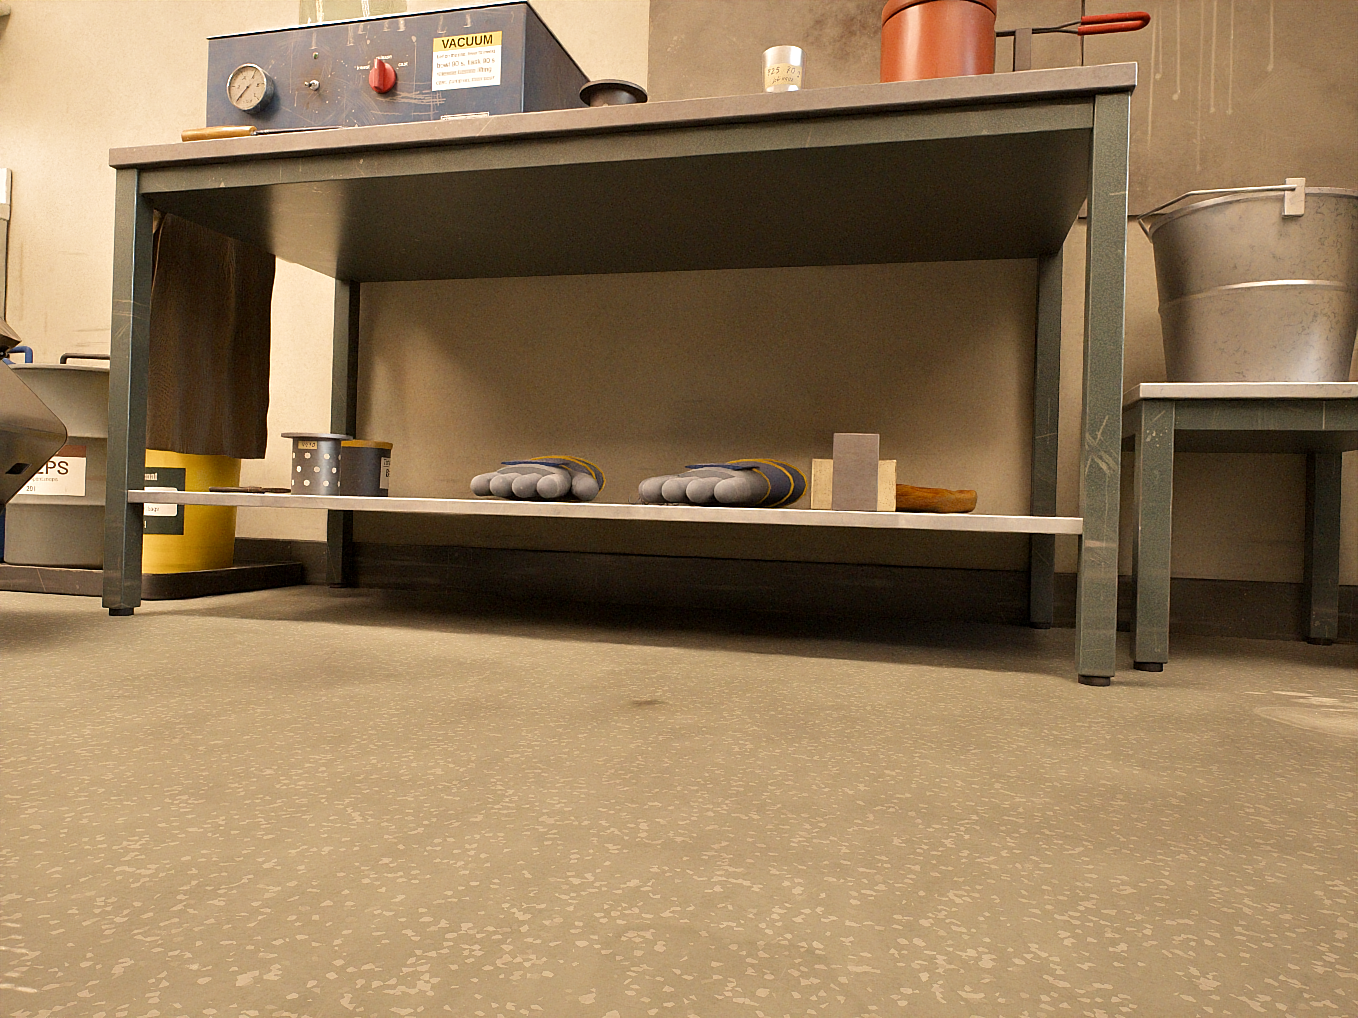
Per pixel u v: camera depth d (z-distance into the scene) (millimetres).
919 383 1819
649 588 1936
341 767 708
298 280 2177
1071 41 1746
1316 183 1641
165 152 1488
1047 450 1707
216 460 1900
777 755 780
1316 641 1598
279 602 1778
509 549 2019
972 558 1790
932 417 1812
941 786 705
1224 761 803
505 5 1528
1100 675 1141
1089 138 1181
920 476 1816
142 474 1543
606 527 1978
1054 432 1704
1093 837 602
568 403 2003
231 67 1660
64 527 1903
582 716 901
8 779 656
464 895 486
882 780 716
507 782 683
